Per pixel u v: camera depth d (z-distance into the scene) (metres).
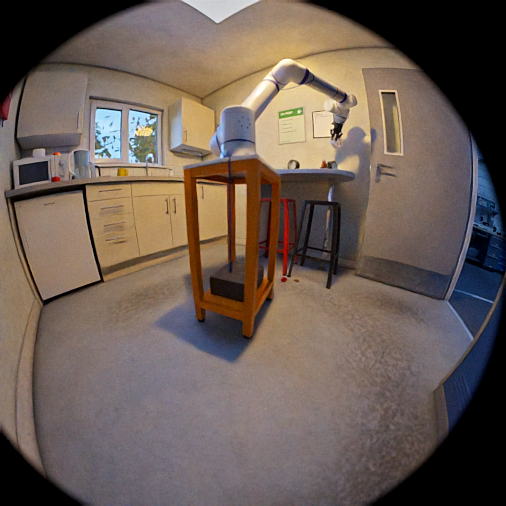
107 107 1.162
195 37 0.737
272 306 0.984
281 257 1.860
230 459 0.282
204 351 0.675
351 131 1.059
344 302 0.962
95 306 0.949
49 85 0.468
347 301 0.969
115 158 1.482
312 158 1.416
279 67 0.526
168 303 1.028
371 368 0.486
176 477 0.225
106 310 0.919
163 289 1.201
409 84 0.403
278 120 1.455
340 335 0.698
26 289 0.688
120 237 1.258
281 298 1.063
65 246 0.968
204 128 1.878
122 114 1.319
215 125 1.995
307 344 0.678
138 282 1.309
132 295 1.109
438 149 0.508
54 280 0.937
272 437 0.334
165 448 0.299
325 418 0.358
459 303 0.662
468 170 0.367
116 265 1.375
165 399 0.453
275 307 0.973
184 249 1.964
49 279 0.903
